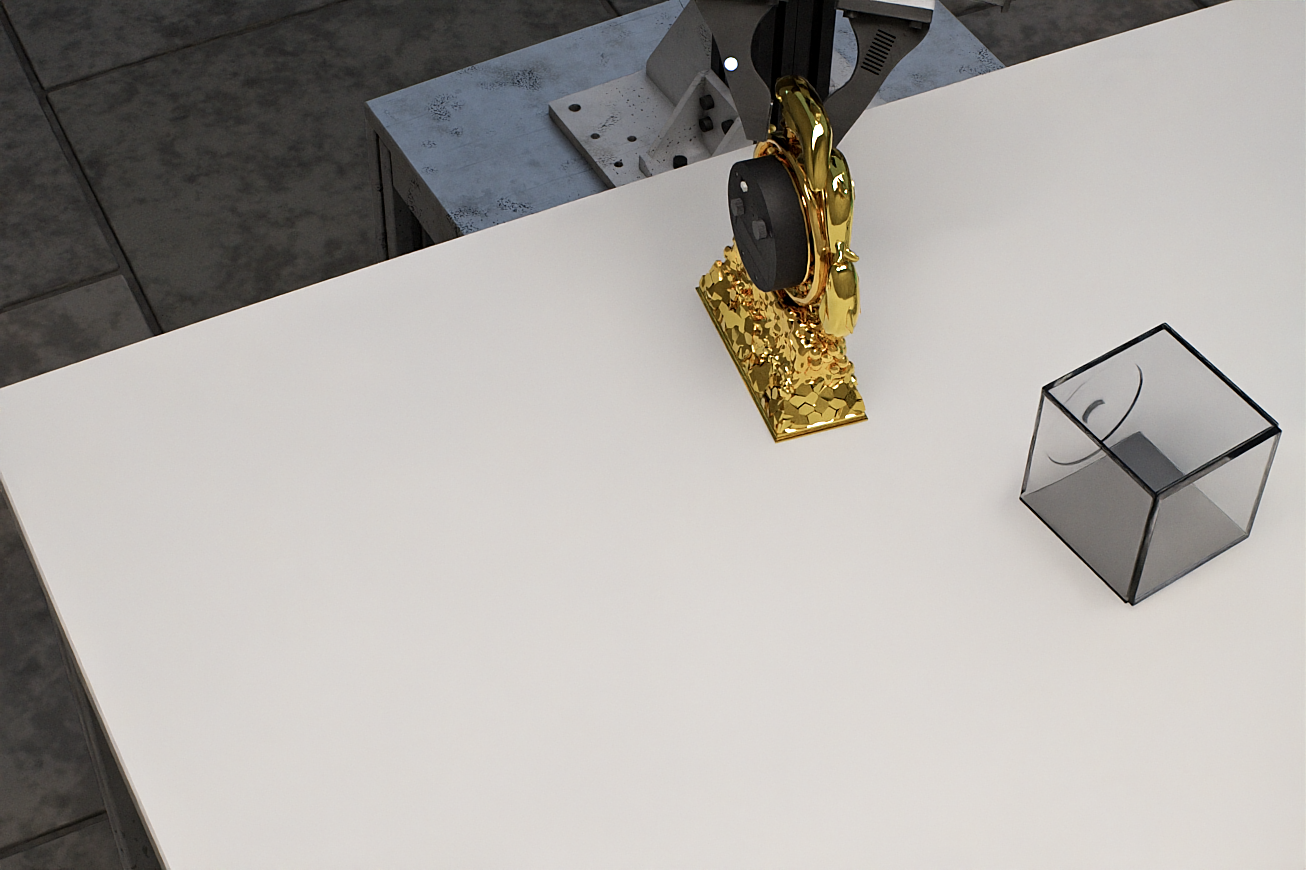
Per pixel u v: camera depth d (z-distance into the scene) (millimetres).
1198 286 1235
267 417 1165
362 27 2582
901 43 1080
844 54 1829
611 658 1078
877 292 1226
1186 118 1319
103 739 1321
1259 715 1065
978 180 1281
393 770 1039
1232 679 1077
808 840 1021
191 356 1190
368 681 1068
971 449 1161
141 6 2602
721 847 1018
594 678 1071
